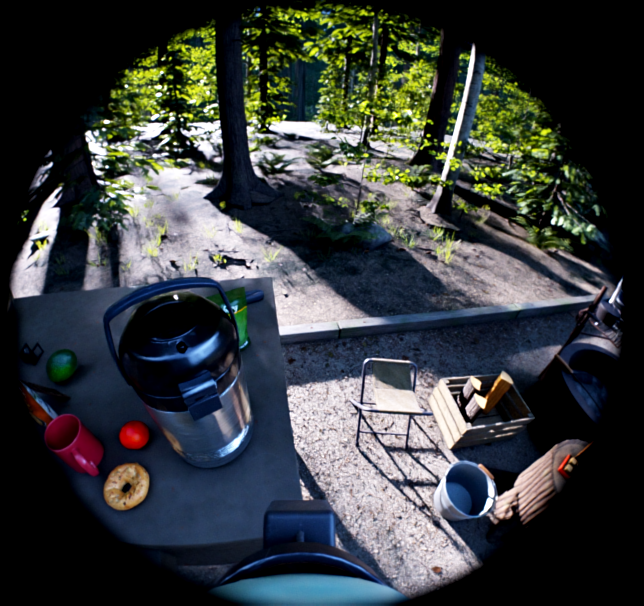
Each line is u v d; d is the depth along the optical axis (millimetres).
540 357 2051
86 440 433
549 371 1525
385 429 1547
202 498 442
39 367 620
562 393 1317
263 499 451
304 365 1894
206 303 388
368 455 1423
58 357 561
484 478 1152
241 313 660
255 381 651
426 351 2061
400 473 1349
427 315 2236
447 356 2025
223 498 446
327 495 1255
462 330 2276
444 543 1079
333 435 1506
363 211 3221
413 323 2177
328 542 105
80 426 426
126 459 479
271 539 104
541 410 1461
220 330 354
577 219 3311
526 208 3918
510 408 1523
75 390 584
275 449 525
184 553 615
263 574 74
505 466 1366
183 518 412
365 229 3203
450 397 1452
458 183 4959
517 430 1414
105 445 494
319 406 1648
